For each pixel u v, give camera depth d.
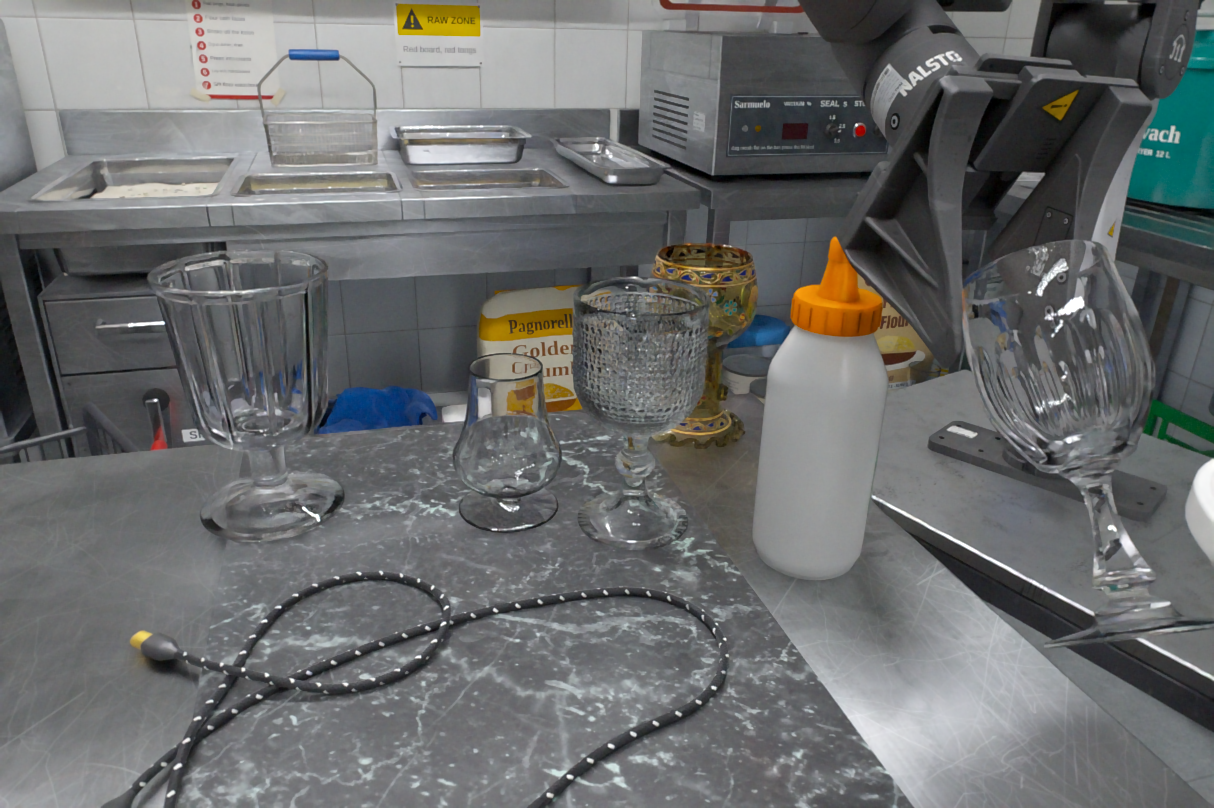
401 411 2.198
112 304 1.652
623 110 2.415
